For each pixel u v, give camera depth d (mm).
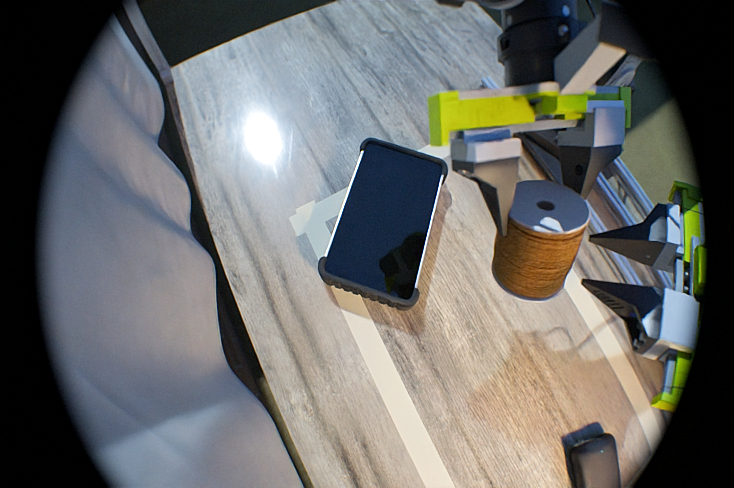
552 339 411
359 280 390
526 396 386
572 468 357
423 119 521
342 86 537
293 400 373
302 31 583
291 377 382
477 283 432
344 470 350
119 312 198
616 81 348
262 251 433
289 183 469
